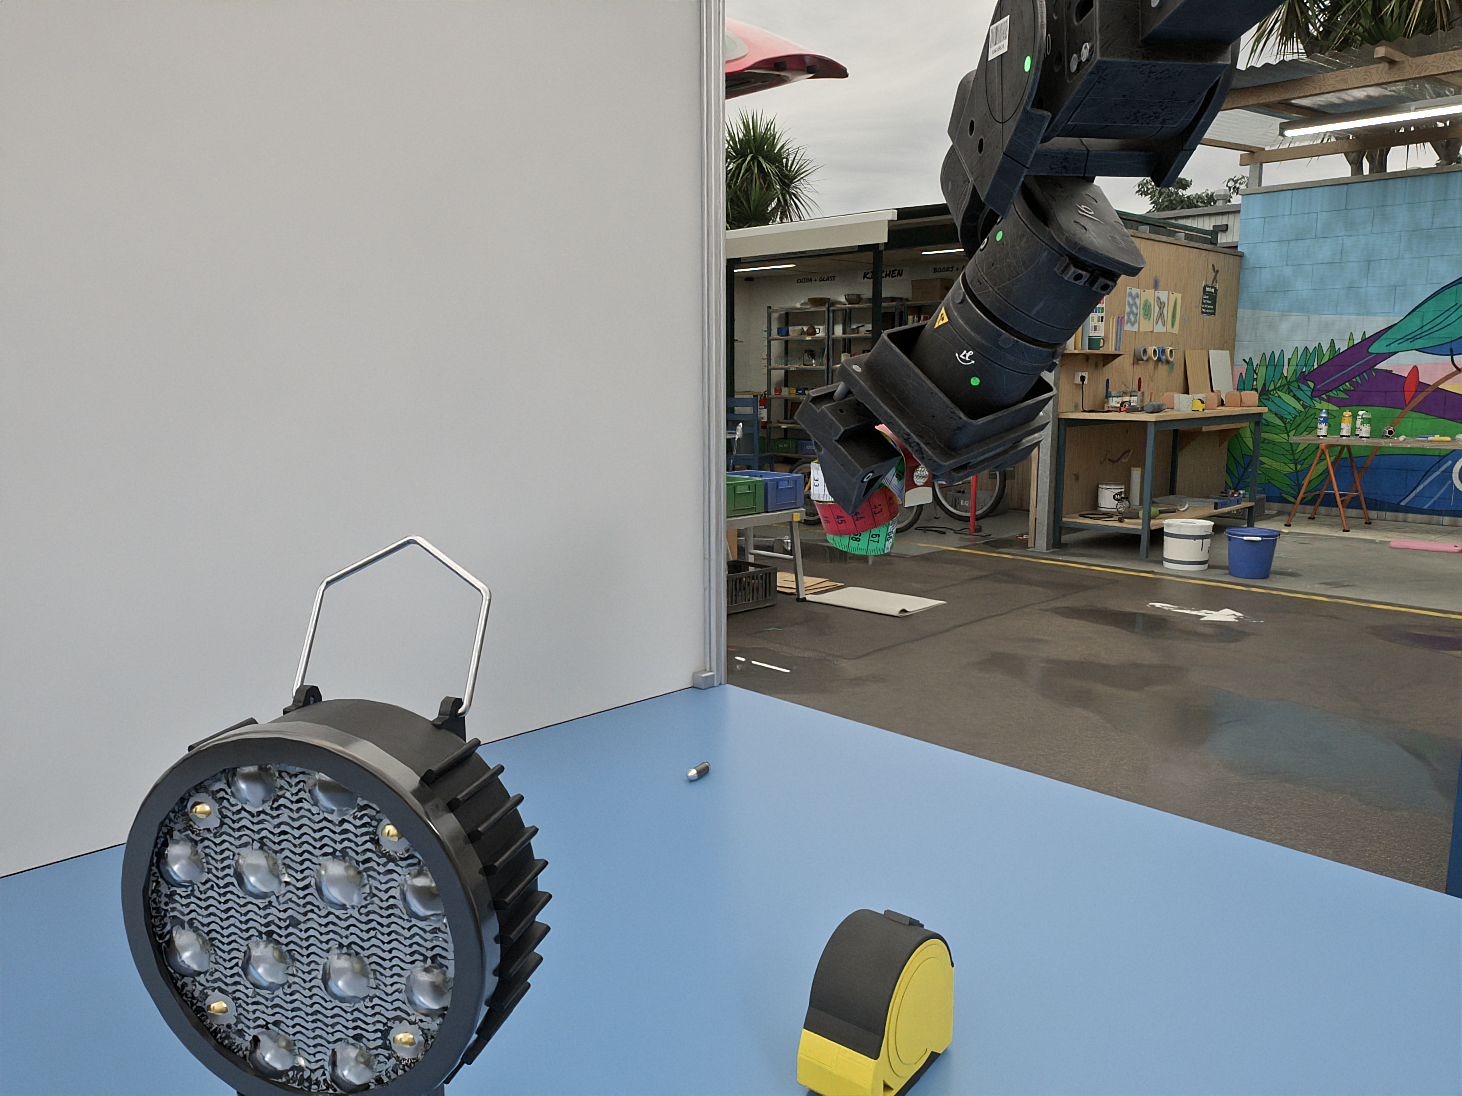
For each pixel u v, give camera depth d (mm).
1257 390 9063
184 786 248
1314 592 5772
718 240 1215
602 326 1135
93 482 820
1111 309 7510
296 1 883
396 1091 247
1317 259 8624
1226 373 8966
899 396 495
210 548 885
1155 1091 565
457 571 284
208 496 879
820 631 4934
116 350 820
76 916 749
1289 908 757
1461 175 7890
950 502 8962
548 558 1121
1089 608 5396
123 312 821
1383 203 8258
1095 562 6676
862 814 918
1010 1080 574
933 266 12120
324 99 907
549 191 1071
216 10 842
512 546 1089
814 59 1805
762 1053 598
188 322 853
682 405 1226
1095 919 742
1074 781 3135
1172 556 6446
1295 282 8757
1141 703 3864
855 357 506
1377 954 697
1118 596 5678
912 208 8241
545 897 262
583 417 1132
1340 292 8536
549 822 903
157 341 839
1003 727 3608
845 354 12835
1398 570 6386
